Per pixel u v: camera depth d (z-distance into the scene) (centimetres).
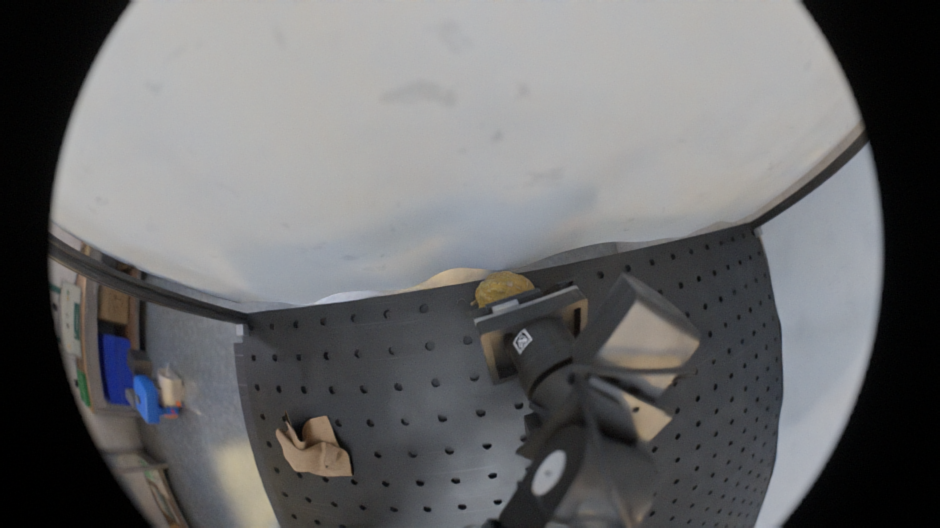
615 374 12.8
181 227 14.1
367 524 28.3
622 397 12.5
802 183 28.2
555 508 8.2
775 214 34.0
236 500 83.9
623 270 40.4
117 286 12.6
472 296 39.9
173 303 22.2
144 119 5.3
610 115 12.9
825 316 20.0
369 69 9.4
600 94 11.2
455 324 38.8
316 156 12.3
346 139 12.4
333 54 8.0
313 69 8.2
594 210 27.4
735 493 22.9
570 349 20.0
